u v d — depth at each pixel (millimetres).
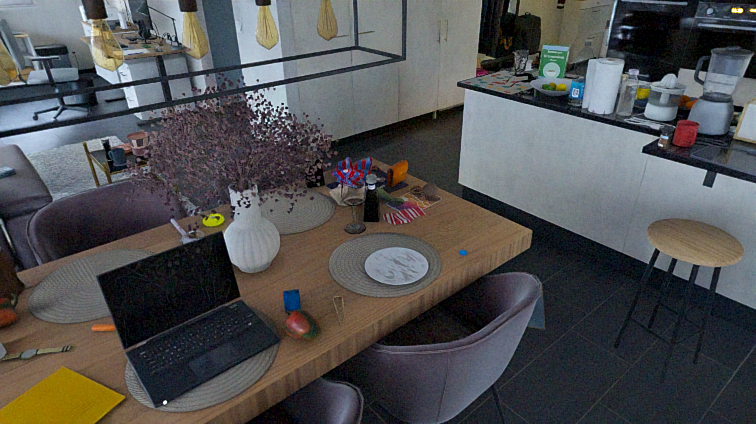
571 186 2918
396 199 2004
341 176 2212
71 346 1344
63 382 1229
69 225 2027
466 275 1656
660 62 4018
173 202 2173
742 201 2284
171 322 1361
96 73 7199
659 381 2195
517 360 2303
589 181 2820
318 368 1324
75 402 1176
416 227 1879
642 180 2592
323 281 1587
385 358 1413
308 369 1298
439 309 1897
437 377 1349
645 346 2382
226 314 1424
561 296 2709
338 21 4119
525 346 2381
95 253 1742
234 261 1576
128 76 5123
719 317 2557
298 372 1277
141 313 1309
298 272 1631
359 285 1562
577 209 2937
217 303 1436
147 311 1318
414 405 1448
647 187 2584
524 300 1442
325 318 1433
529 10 6693
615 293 2731
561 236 3121
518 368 2261
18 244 2467
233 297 1465
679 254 1932
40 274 1637
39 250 1860
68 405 1169
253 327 1375
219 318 1407
